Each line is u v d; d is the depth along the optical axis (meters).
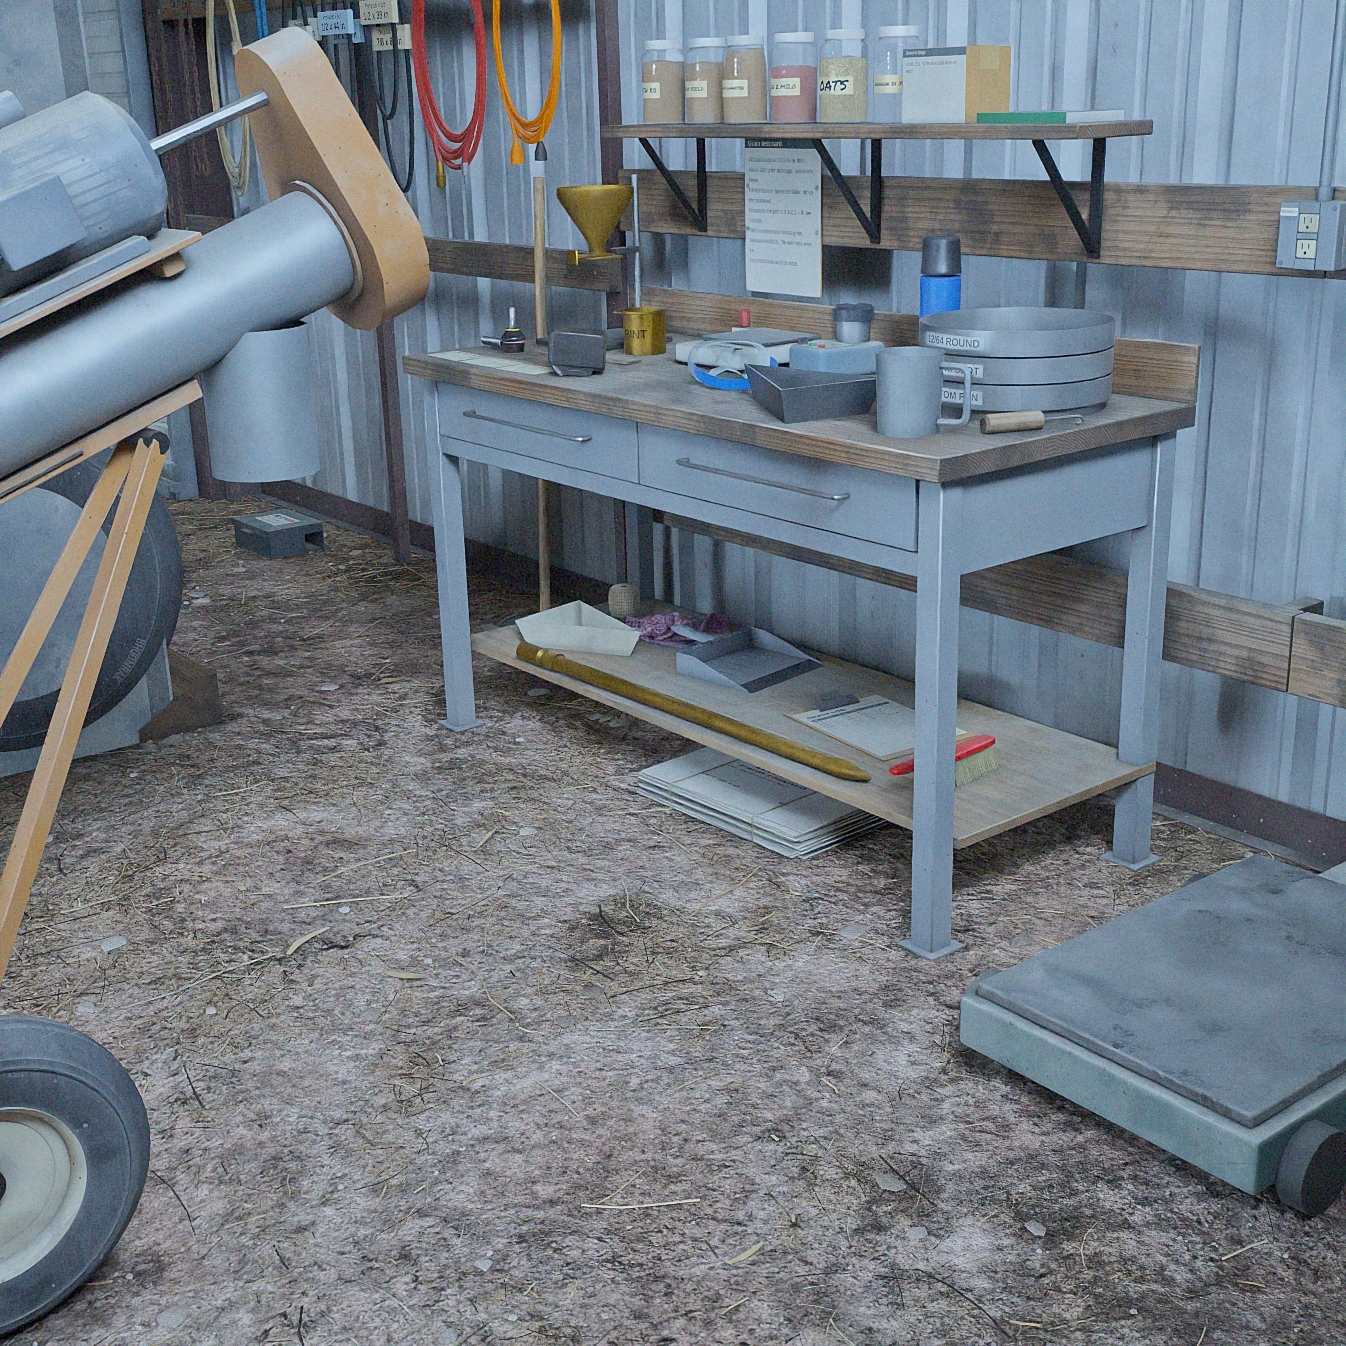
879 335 3.578
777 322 3.810
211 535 5.979
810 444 2.879
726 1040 2.723
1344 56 2.937
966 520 2.790
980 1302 2.129
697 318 4.019
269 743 4.033
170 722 4.088
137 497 2.280
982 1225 2.271
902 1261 2.206
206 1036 2.779
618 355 3.780
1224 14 3.116
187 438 6.472
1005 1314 2.108
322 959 3.015
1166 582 3.143
